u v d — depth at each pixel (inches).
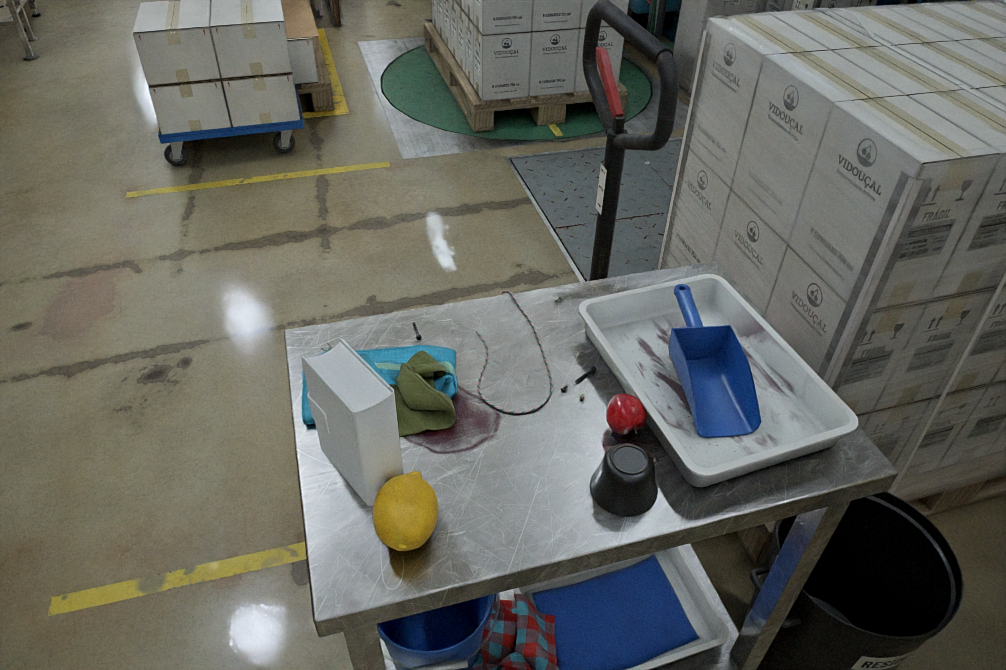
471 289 103.22
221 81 120.26
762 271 63.64
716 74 65.19
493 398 40.97
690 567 57.53
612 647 54.25
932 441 68.99
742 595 68.65
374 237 112.46
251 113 124.18
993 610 67.90
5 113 142.66
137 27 112.70
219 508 74.44
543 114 142.15
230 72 119.01
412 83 157.78
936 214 48.35
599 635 54.95
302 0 153.68
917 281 52.46
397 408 39.25
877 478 37.41
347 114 145.27
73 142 133.88
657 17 163.35
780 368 42.31
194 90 119.13
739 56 61.42
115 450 79.71
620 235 114.69
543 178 127.71
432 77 160.56
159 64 115.00
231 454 79.79
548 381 42.11
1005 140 47.78
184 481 76.86
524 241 112.70
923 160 45.18
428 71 163.11
